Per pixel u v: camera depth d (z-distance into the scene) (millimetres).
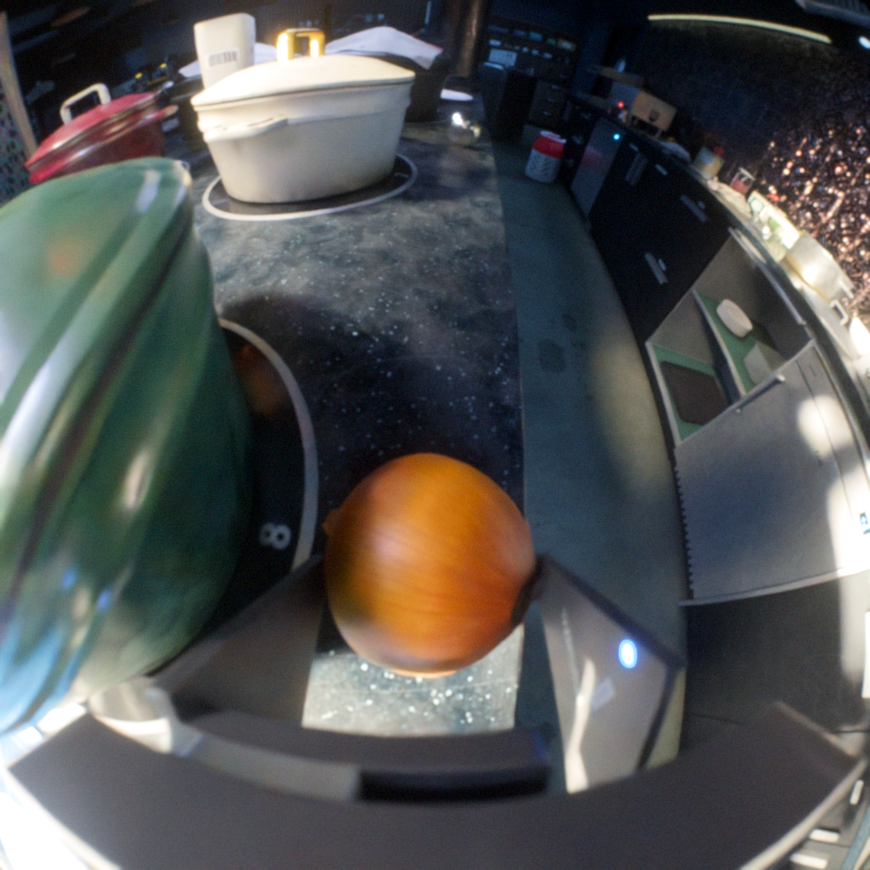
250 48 225
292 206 275
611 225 1736
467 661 86
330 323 207
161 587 72
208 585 106
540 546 1063
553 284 1724
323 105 189
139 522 55
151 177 60
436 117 524
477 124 378
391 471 100
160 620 76
